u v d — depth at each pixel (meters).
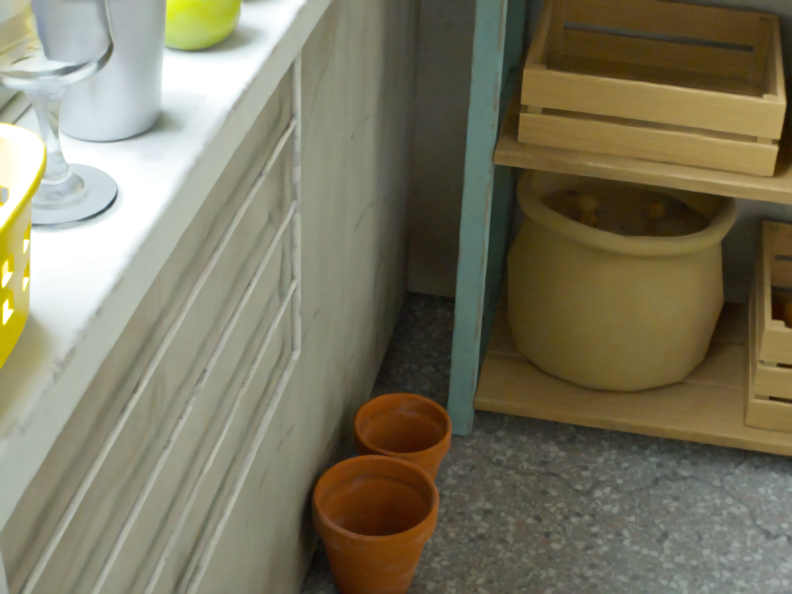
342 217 1.718
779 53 1.824
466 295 1.915
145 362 1.049
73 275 0.639
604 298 1.926
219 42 0.845
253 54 0.839
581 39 2.009
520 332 2.050
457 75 2.122
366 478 1.799
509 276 2.054
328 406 1.801
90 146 0.740
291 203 1.382
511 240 2.259
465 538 1.874
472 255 1.879
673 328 1.952
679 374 2.015
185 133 0.754
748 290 2.179
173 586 1.203
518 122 1.856
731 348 2.127
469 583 1.805
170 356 1.109
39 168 0.565
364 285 1.938
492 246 2.224
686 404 2.011
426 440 1.935
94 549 0.989
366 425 1.914
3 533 0.823
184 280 1.118
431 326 2.272
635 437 2.059
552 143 1.794
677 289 1.927
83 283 0.634
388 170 1.999
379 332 2.124
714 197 2.000
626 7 1.969
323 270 1.650
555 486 1.966
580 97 1.751
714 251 1.962
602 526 1.901
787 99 1.952
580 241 1.883
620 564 1.841
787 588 1.808
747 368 2.030
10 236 0.549
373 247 1.966
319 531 1.708
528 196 1.955
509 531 1.888
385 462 1.787
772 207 2.132
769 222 2.105
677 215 2.041
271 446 1.509
